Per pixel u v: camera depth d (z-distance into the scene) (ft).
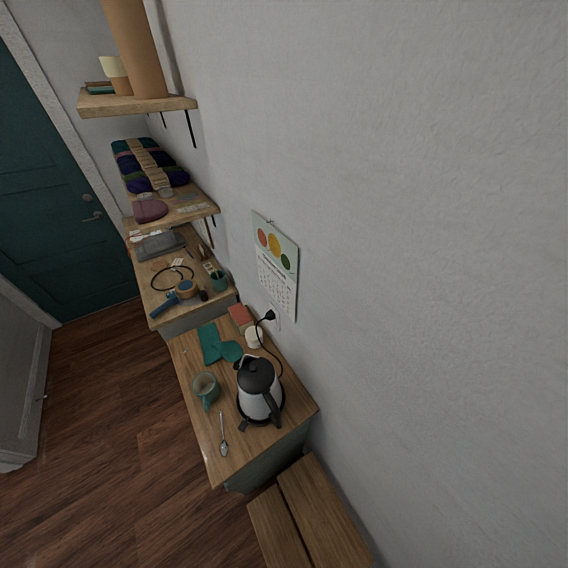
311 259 1.519
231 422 2.550
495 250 0.651
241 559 3.673
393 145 0.777
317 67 0.909
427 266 0.844
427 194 0.747
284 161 1.344
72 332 6.940
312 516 3.008
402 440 1.445
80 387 5.725
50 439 4.923
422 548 1.811
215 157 2.321
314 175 1.172
